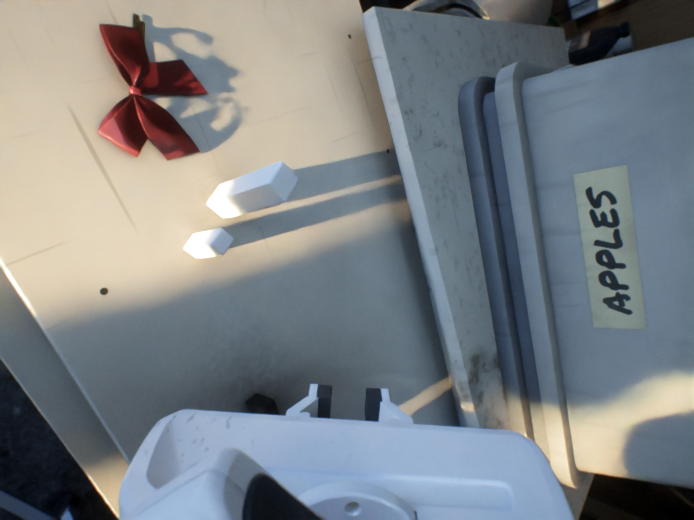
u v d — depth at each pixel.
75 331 0.248
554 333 0.469
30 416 1.038
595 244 0.429
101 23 0.268
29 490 1.028
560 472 0.488
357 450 0.195
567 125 0.422
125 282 0.269
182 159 0.301
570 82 0.413
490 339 0.502
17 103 0.235
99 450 0.269
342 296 0.405
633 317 0.421
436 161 0.441
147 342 0.277
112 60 0.272
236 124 0.334
